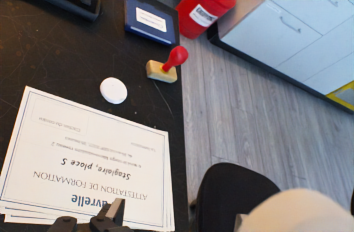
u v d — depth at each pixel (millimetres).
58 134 405
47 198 365
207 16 1803
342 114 2803
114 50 524
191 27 1877
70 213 372
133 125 479
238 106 1960
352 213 925
